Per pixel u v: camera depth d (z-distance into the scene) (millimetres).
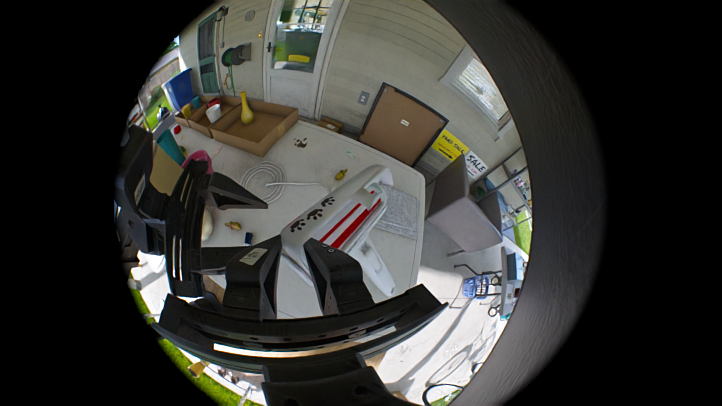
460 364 695
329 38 748
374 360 309
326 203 136
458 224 975
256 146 389
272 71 1067
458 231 1024
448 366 689
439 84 962
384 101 1281
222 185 99
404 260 445
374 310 55
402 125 1445
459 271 1371
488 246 923
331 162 530
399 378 595
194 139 333
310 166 492
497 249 1893
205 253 61
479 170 1564
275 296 73
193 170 80
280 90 1335
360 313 52
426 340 876
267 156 450
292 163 473
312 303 303
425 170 1972
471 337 945
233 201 124
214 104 376
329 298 65
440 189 1209
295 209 406
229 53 528
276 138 476
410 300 64
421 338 882
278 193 408
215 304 218
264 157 444
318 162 511
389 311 56
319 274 97
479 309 1188
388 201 512
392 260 432
